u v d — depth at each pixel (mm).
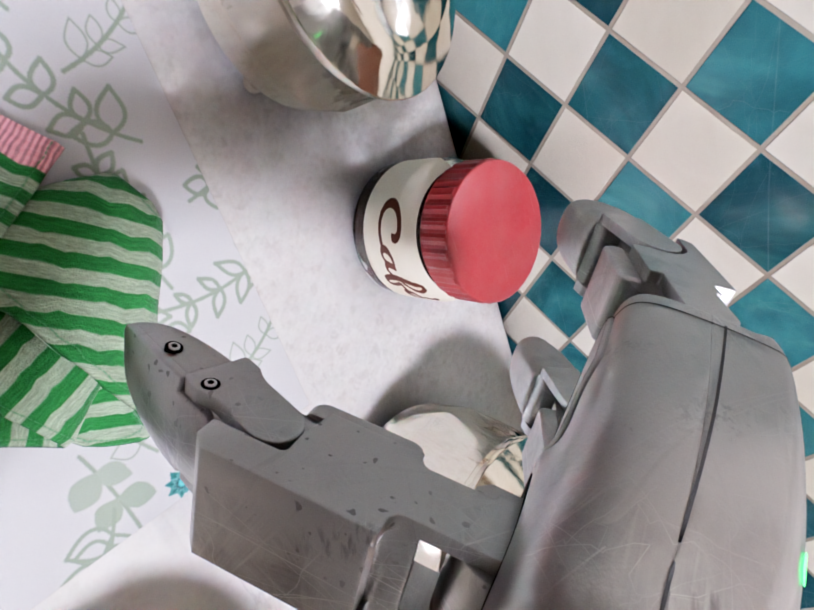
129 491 312
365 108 378
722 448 86
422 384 443
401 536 97
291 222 354
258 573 105
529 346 225
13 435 266
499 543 94
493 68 382
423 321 435
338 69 253
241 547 104
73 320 255
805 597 422
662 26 298
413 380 437
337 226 375
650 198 350
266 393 114
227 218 327
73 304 256
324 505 93
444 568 101
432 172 350
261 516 99
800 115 276
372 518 93
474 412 391
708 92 299
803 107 274
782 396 98
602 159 360
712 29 284
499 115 398
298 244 359
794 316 325
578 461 89
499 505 102
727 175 313
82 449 294
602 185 369
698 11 284
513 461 332
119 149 287
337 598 100
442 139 424
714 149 311
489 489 110
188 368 117
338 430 110
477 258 338
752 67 280
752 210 313
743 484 83
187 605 342
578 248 188
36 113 263
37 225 248
